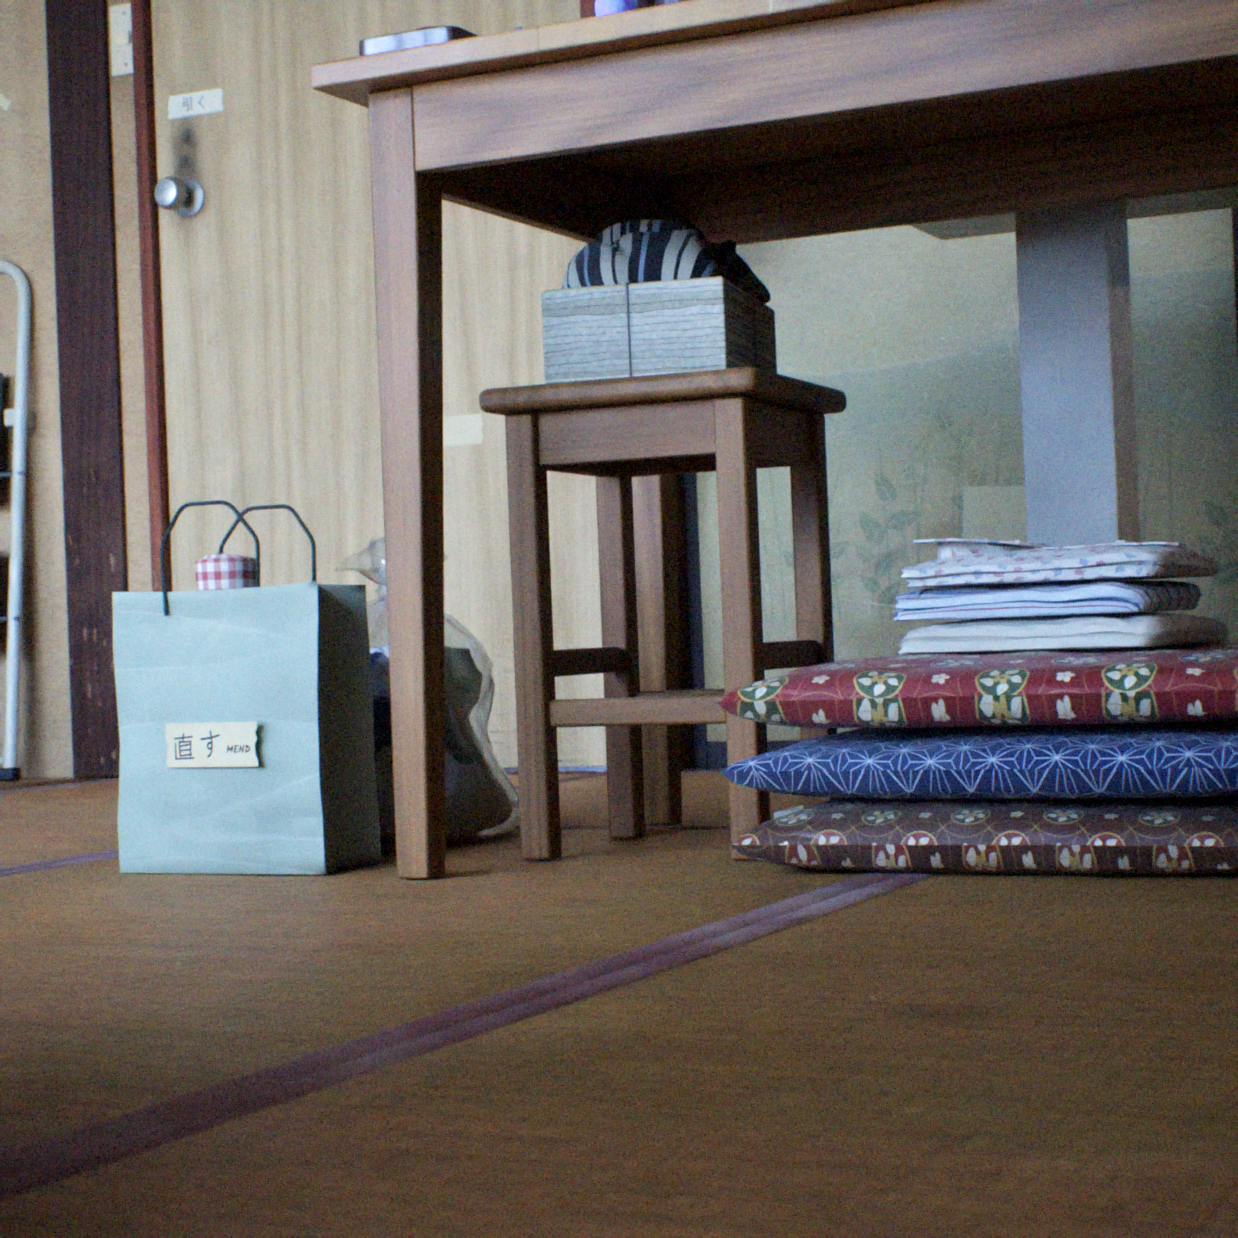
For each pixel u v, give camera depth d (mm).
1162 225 3101
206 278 3732
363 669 2143
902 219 2331
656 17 1845
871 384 3283
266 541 3685
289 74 3659
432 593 1998
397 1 3571
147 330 3764
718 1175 869
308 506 3650
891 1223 789
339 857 2103
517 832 2435
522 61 1921
